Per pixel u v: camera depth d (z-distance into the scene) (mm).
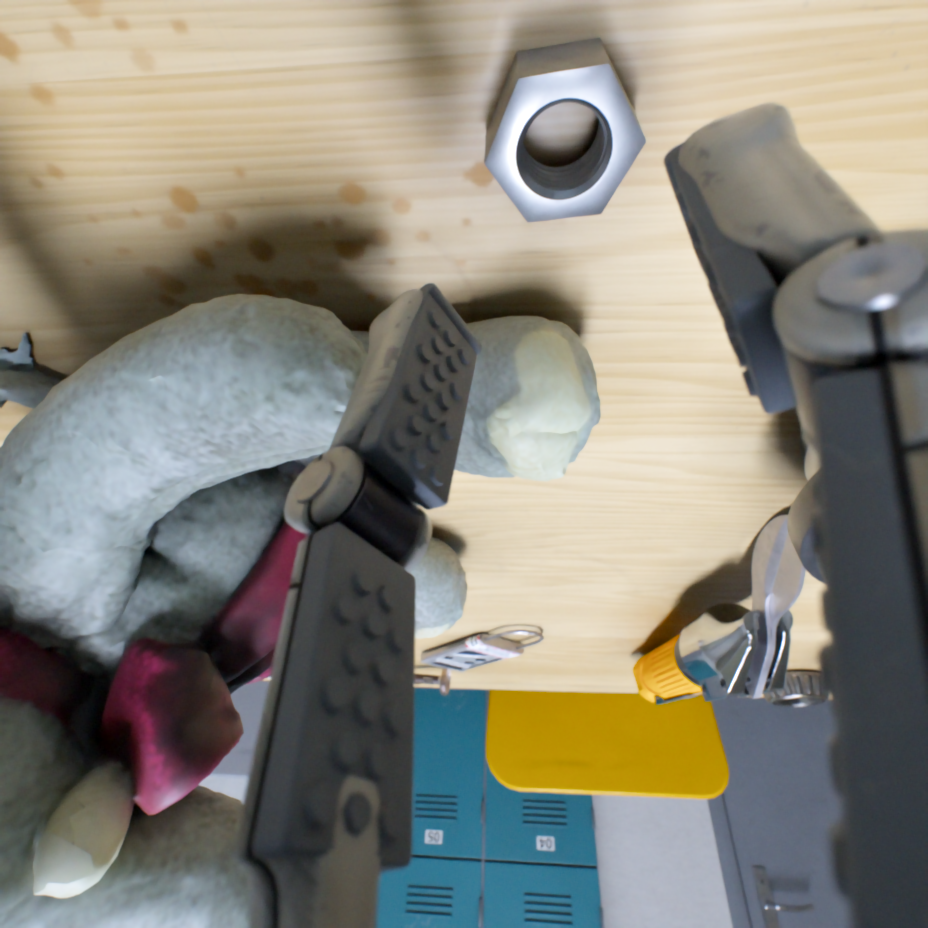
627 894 1635
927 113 114
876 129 117
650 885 1644
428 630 272
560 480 240
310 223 142
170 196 137
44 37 110
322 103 118
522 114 103
